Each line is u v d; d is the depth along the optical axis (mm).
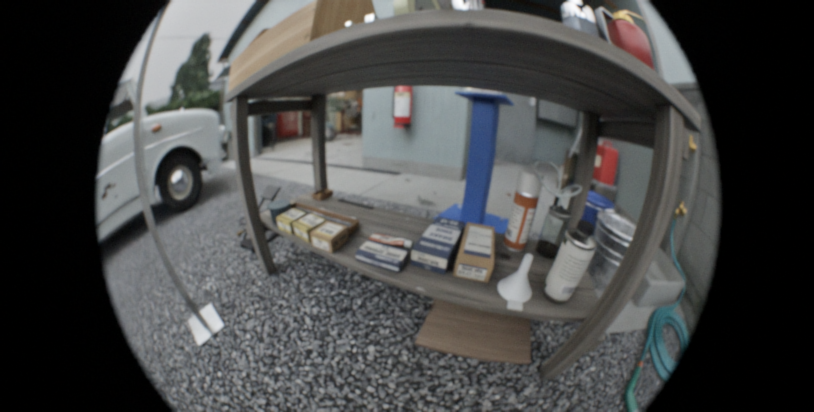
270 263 590
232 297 449
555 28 110
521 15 120
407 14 164
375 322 490
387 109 1795
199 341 236
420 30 172
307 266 674
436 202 1296
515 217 454
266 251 571
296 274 632
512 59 215
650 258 125
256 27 2070
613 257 448
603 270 488
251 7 1664
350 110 5273
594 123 348
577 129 2210
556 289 294
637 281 142
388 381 330
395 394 298
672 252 307
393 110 1653
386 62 311
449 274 402
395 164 1945
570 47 115
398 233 546
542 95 380
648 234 127
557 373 252
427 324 473
